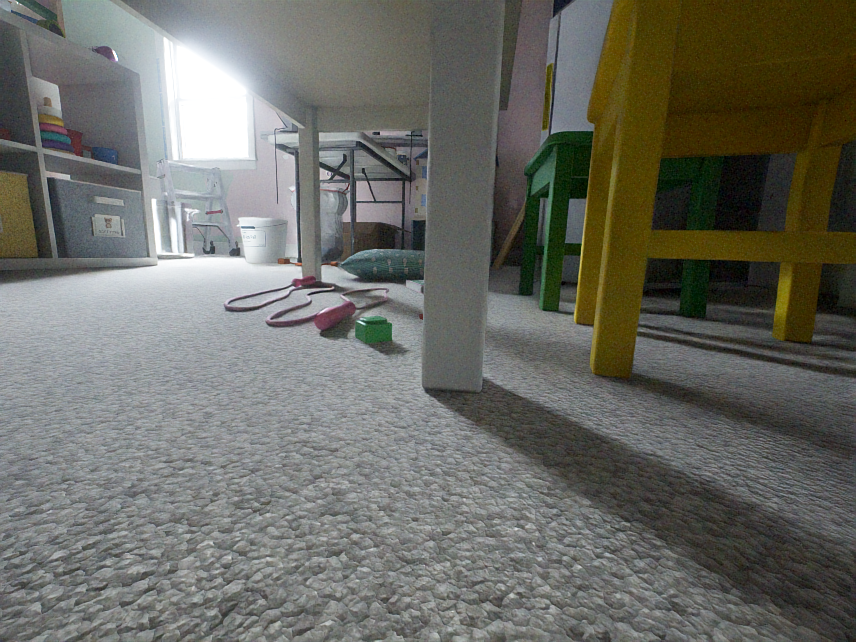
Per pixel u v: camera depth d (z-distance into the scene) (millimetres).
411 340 422
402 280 1265
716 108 463
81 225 1361
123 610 102
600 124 503
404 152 2948
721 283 1115
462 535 133
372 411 233
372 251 1260
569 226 1198
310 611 104
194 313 543
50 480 157
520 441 202
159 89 3693
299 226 2389
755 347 441
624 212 291
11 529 130
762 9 254
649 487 165
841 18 243
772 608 109
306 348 374
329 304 672
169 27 590
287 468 170
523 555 125
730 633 101
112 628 98
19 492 149
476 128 236
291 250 3672
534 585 114
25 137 1230
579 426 222
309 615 103
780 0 250
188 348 361
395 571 118
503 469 175
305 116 1027
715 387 298
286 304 656
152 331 425
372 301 729
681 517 146
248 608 104
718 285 1111
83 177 1637
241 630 98
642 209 287
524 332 484
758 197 1120
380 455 184
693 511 150
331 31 675
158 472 164
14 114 1224
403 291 925
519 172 3104
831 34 246
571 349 404
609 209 304
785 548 132
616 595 112
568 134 616
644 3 267
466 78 232
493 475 170
